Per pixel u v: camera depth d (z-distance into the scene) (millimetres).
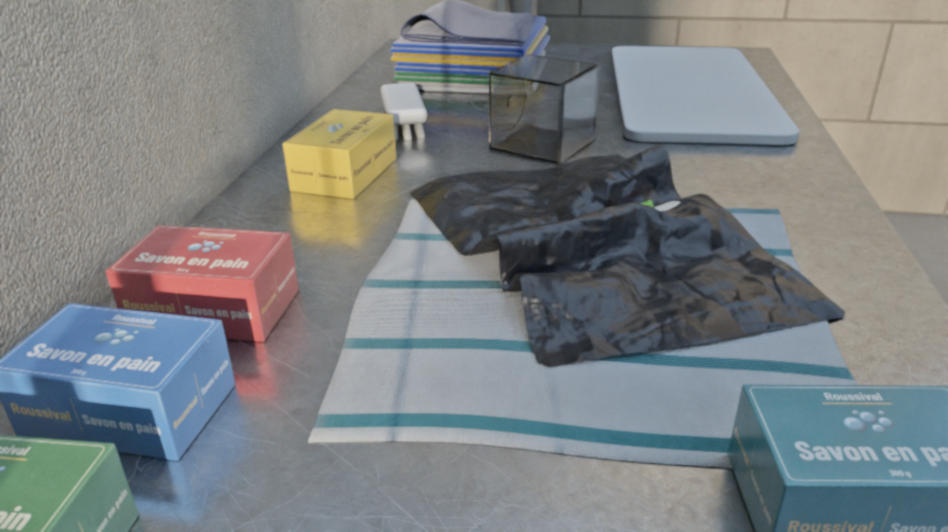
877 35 2248
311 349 454
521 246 495
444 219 590
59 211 464
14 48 420
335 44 919
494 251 547
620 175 596
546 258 505
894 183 2460
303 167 640
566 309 466
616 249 537
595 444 378
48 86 448
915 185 2451
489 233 563
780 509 302
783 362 433
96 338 391
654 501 346
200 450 381
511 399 409
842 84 2334
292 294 502
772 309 471
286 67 782
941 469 300
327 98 889
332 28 905
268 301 463
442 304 494
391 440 384
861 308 482
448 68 891
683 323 459
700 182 658
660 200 612
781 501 300
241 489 358
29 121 435
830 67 2315
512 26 926
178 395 369
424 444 382
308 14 829
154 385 356
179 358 374
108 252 514
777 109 787
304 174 644
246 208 629
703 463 365
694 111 787
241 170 699
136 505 350
